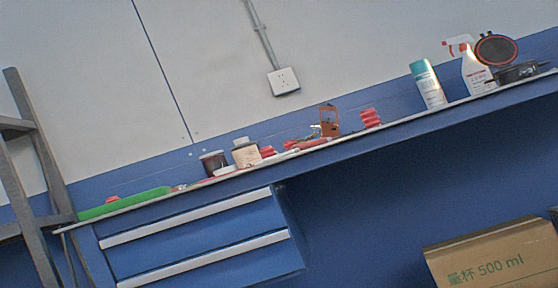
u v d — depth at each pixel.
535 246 2.262
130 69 2.860
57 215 2.600
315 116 2.825
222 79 2.845
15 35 2.883
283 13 2.852
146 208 2.103
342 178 2.808
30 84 2.870
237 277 2.073
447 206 2.789
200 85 2.847
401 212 2.793
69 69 2.868
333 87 2.829
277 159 2.058
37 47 2.877
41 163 2.725
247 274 2.073
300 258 2.070
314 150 2.058
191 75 2.850
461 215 2.785
